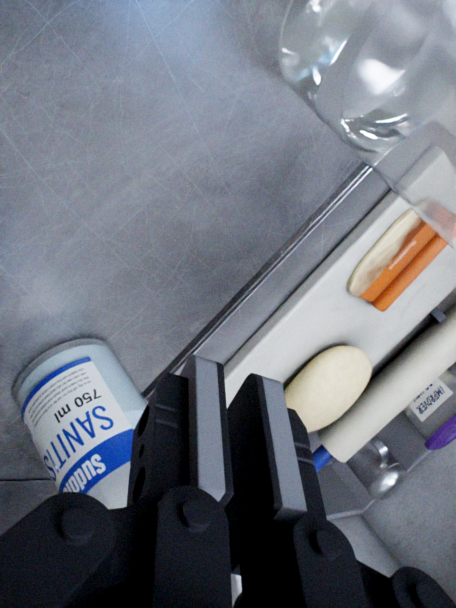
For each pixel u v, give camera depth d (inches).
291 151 16.42
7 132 11.32
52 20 10.38
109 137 12.70
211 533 3.74
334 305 25.23
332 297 24.58
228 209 16.59
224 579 3.53
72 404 15.24
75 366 15.88
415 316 31.96
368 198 22.07
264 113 14.83
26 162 11.98
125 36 11.34
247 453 4.93
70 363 15.93
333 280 23.58
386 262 24.48
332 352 27.09
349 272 23.90
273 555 4.13
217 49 12.73
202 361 5.12
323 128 16.53
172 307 18.30
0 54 10.27
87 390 15.46
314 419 27.62
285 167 16.75
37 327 15.48
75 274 14.94
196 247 16.95
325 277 23.10
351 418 34.71
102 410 15.14
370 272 24.35
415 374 33.65
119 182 13.70
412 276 25.71
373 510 44.96
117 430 14.84
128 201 14.26
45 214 13.13
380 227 22.77
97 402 15.27
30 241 13.41
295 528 4.07
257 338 23.99
